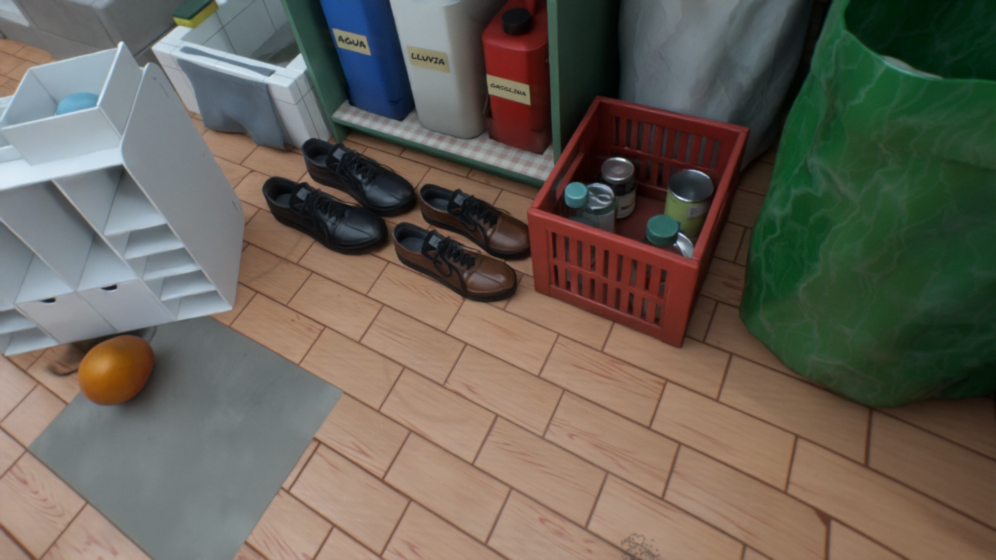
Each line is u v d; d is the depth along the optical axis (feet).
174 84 5.240
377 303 3.764
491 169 4.005
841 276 2.335
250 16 5.554
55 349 3.991
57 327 3.869
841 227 2.231
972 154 1.818
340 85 4.605
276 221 4.379
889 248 2.139
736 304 3.345
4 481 3.466
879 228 2.109
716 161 3.430
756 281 2.889
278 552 2.951
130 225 3.350
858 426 2.867
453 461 3.076
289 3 3.957
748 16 2.973
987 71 2.448
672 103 3.388
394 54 4.085
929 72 2.555
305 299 3.884
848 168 2.088
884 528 2.638
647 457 2.927
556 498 2.883
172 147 3.533
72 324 3.864
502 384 3.288
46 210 3.529
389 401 3.341
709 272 3.500
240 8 5.438
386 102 4.335
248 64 4.579
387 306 3.742
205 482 3.240
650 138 3.685
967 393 2.705
